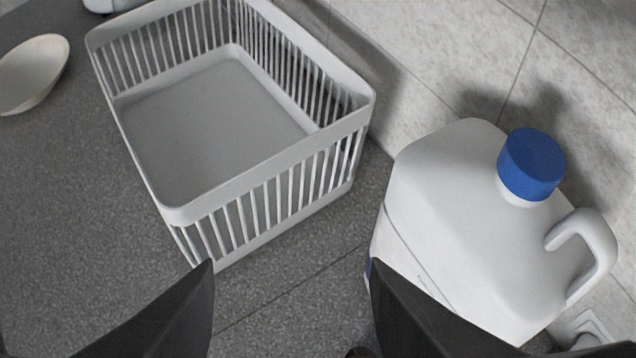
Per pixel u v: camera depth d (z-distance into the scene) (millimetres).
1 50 753
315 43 527
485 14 380
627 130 298
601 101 311
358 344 465
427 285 356
